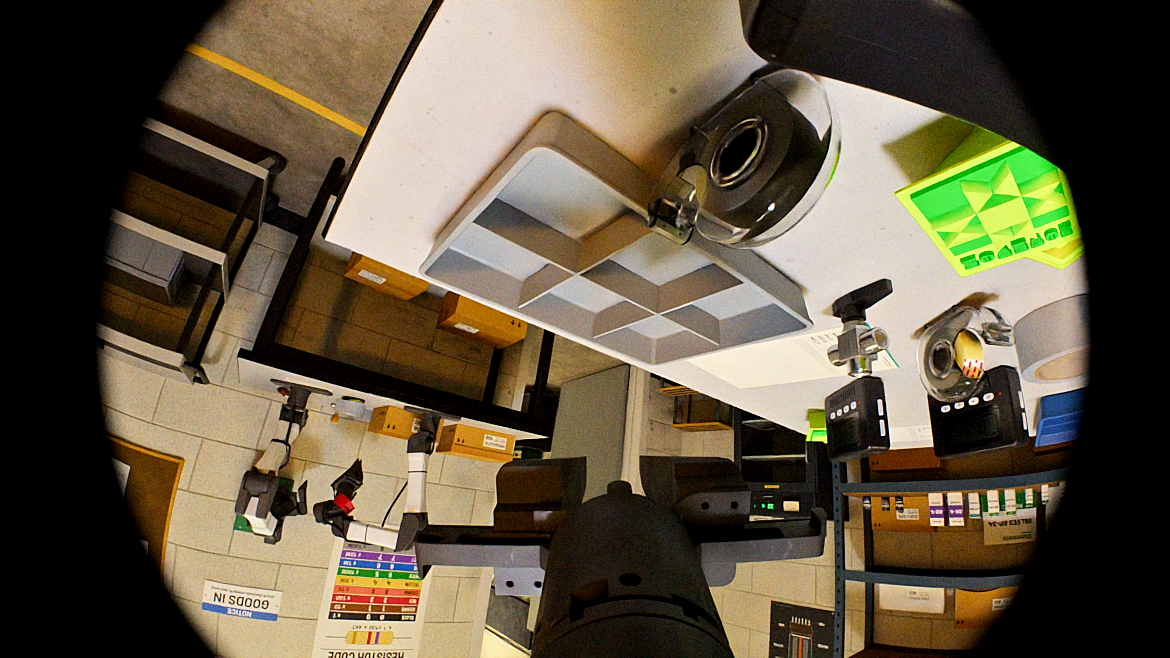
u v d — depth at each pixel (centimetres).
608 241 28.9
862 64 8.4
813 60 8.6
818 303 36.9
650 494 23.0
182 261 129.5
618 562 11.9
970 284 30.8
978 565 167.1
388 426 149.4
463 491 210.4
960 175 17.0
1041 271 27.5
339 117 131.5
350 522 135.0
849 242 28.6
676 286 34.9
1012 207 16.9
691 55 18.1
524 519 18.0
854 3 7.3
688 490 17.5
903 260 29.5
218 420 151.4
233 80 117.1
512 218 28.6
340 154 148.0
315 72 115.2
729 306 38.6
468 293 35.2
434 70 20.1
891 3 7.1
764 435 262.0
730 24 16.5
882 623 189.4
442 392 156.7
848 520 217.8
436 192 29.0
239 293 165.2
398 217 32.3
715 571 18.9
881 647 184.5
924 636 172.5
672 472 19.1
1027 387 49.4
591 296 40.0
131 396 131.7
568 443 360.8
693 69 18.7
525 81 20.3
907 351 43.8
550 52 18.7
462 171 26.8
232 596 138.9
